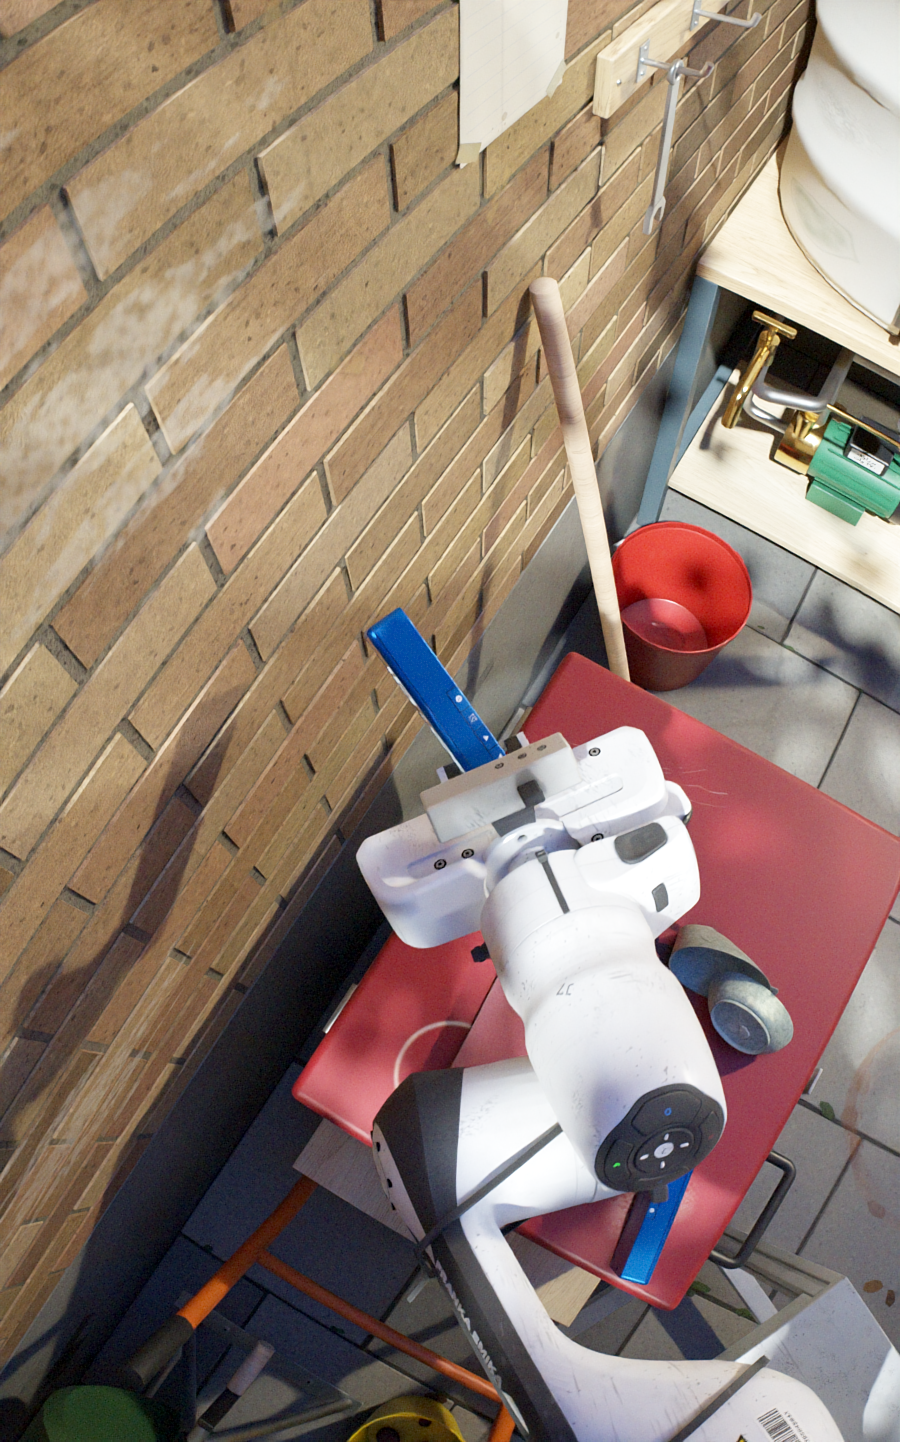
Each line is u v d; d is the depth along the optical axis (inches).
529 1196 20.22
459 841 24.70
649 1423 14.96
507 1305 17.60
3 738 20.60
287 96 16.88
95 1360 62.62
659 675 74.16
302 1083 38.68
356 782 48.29
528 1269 50.50
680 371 63.75
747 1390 15.07
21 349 15.04
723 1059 38.07
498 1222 20.18
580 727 43.01
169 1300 64.26
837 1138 65.82
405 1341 44.98
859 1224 63.42
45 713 21.66
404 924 24.15
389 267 24.65
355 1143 53.38
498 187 27.31
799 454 71.14
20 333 14.80
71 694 22.27
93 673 22.95
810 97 46.05
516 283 32.81
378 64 18.57
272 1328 63.37
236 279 19.50
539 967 20.36
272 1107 68.94
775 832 41.04
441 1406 59.99
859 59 38.68
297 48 16.12
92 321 16.31
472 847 24.54
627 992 18.87
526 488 48.34
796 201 51.96
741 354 81.63
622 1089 17.52
